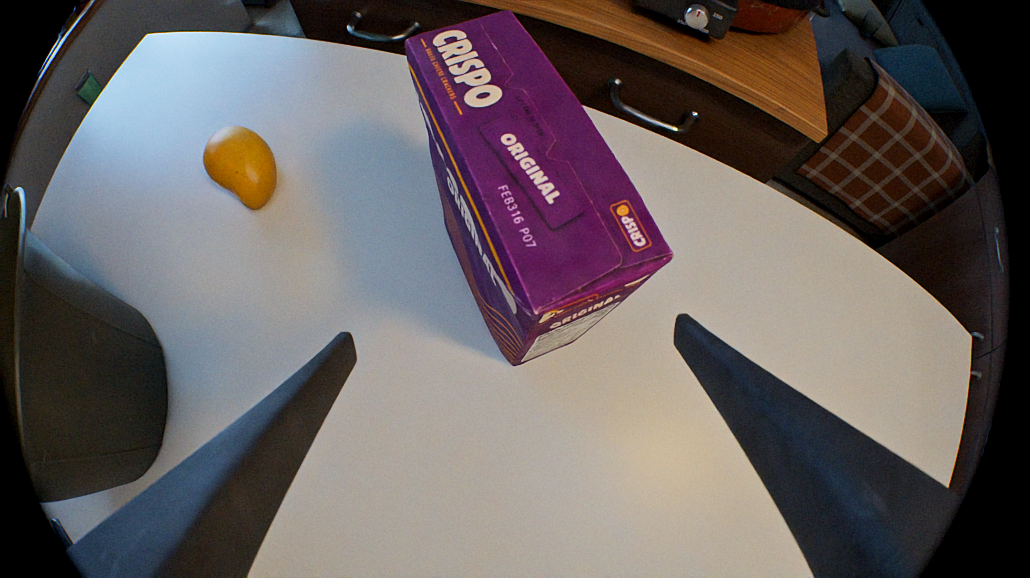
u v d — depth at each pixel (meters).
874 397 0.329
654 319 0.357
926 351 0.342
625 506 0.310
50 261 0.189
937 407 0.318
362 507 0.308
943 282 0.618
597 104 0.521
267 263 0.371
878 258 0.379
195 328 0.350
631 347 0.350
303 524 0.301
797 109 0.354
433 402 0.336
